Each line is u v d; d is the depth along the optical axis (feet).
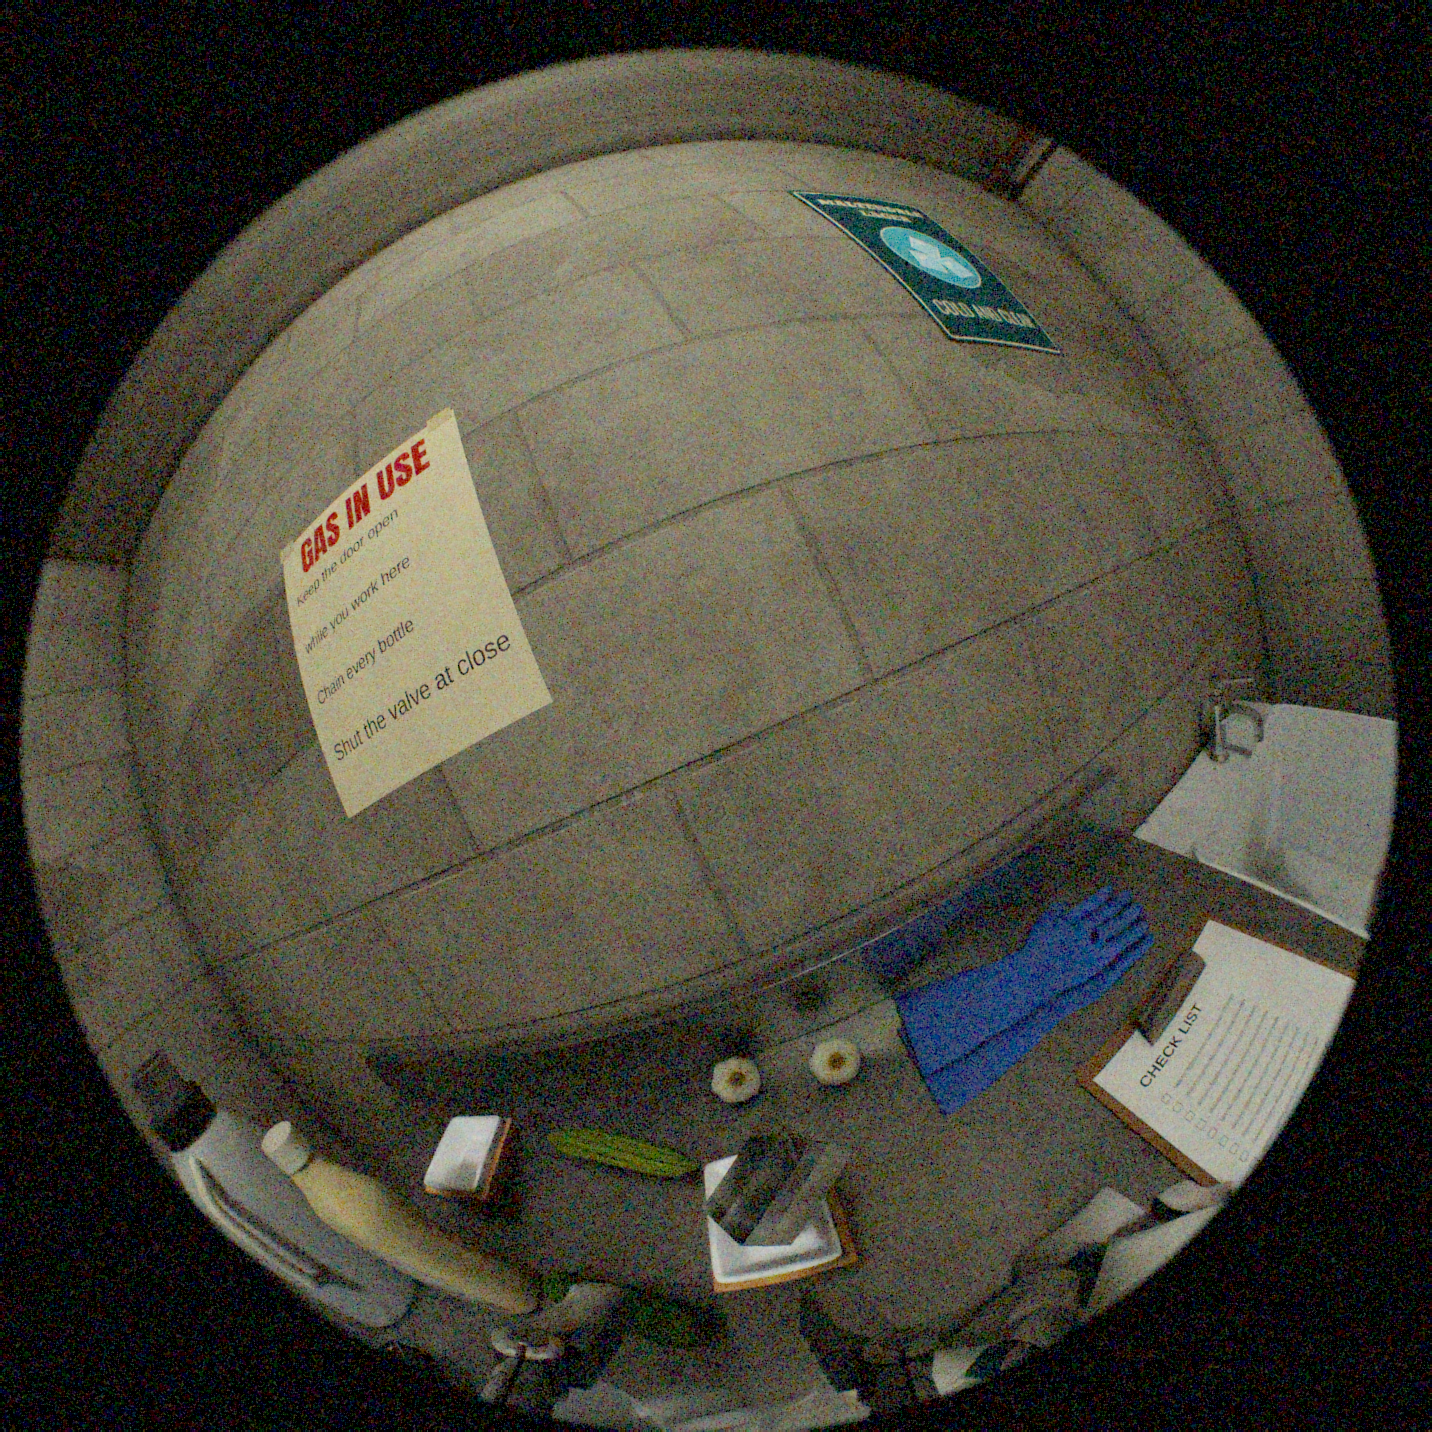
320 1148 1.192
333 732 1.088
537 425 0.998
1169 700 1.181
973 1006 0.931
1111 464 1.033
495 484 1.020
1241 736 0.972
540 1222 0.613
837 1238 0.391
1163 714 1.187
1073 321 0.886
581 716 1.117
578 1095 1.217
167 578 0.887
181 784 1.068
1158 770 1.221
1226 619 1.142
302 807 1.119
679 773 1.145
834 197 0.785
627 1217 0.638
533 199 0.730
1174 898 0.719
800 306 0.950
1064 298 0.850
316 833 1.134
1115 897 0.911
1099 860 1.138
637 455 1.028
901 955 1.176
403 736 1.101
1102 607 1.118
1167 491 1.040
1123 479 1.041
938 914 1.162
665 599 1.086
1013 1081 0.645
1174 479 1.026
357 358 0.867
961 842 1.203
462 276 0.836
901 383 1.003
